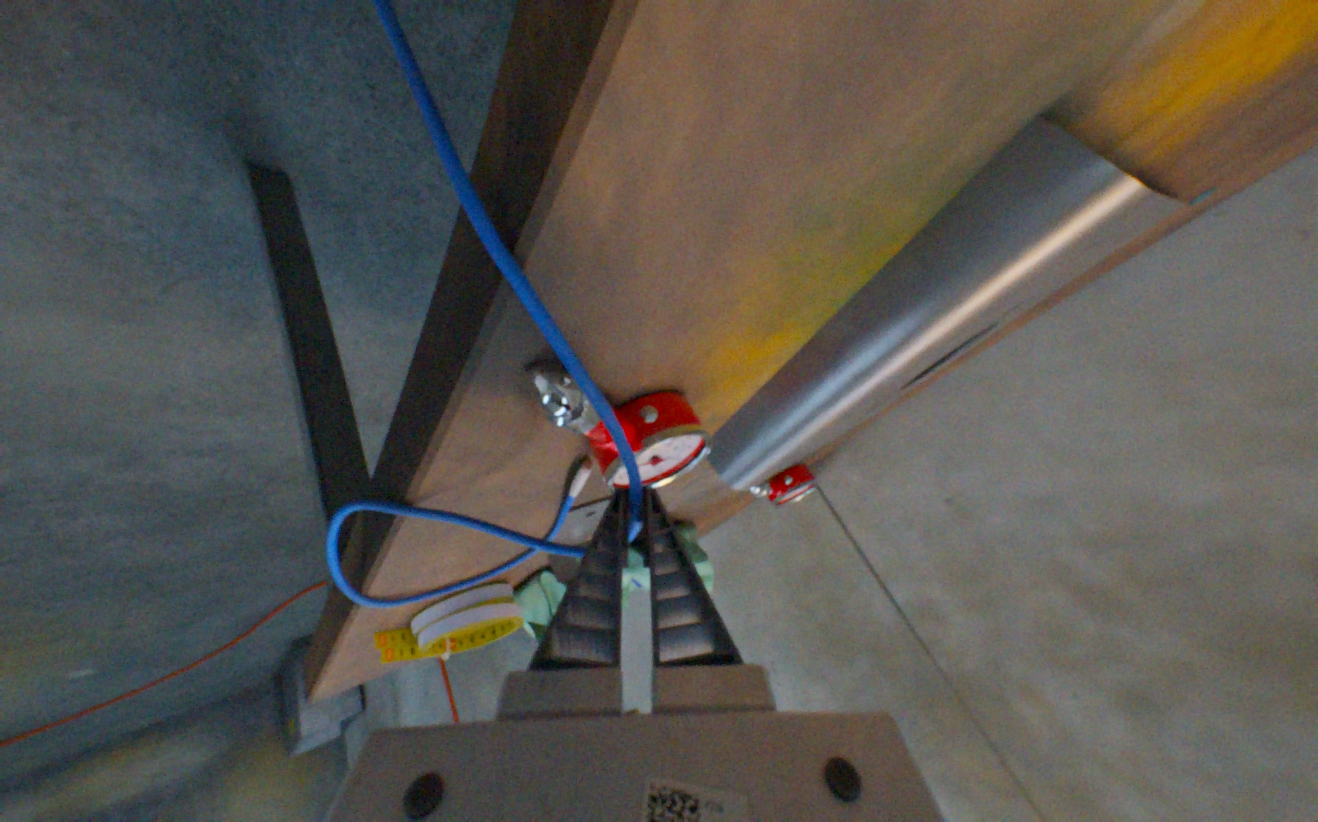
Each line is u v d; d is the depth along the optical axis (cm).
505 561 38.4
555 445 24.2
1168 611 42.0
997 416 48.6
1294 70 24.4
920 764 56.7
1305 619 37.8
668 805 8.6
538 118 11.9
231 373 108.5
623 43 9.9
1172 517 41.3
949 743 54.3
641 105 11.1
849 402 26.5
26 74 64.2
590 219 13.1
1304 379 36.9
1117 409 42.9
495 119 13.5
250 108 72.7
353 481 57.6
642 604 91.6
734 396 29.1
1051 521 46.4
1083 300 43.9
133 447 115.9
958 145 17.6
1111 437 43.2
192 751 292.7
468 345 16.1
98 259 81.8
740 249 17.1
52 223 76.3
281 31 67.7
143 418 110.1
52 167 71.4
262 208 73.9
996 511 49.2
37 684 194.5
